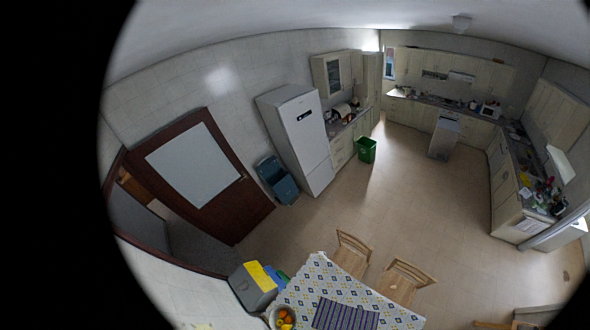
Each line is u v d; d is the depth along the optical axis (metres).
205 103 1.240
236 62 1.382
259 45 1.528
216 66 1.216
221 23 0.479
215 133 1.325
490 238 1.816
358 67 2.952
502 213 1.759
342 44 2.753
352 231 2.134
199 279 0.625
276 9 0.513
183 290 0.429
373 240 2.018
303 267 1.180
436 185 2.731
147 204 2.003
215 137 1.335
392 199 2.556
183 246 1.597
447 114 3.474
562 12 0.167
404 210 2.377
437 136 2.952
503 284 1.264
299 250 1.887
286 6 0.497
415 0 0.487
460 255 1.715
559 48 0.632
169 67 0.835
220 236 1.605
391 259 1.793
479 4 0.377
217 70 1.240
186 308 0.348
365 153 3.091
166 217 1.913
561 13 0.175
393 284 1.253
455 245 1.840
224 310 0.572
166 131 0.892
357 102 3.506
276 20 0.804
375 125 4.453
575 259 1.052
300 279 1.094
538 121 1.793
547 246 1.313
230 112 1.514
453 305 1.235
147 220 1.357
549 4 0.169
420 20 1.192
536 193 1.425
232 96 1.478
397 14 0.923
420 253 1.821
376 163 3.258
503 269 1.418
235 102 1.531
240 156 1.777
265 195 2.159
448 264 1.649
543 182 1.536
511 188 1.768
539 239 1.263
